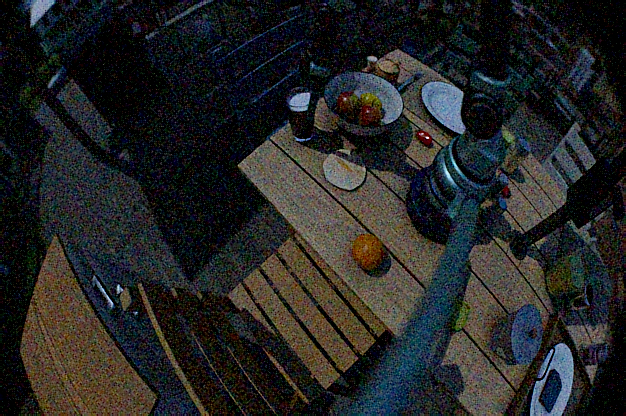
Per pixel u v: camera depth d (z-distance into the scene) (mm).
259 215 1391
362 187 566
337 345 693
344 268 494
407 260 486
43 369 359
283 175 598
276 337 721
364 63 1922
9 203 1785
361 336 696
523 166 551
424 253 487
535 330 271
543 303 380
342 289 762
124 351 421
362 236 457
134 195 1563
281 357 693
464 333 403
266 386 520
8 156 2294
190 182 1540
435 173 404
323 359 680
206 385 355
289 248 835
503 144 281
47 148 2284
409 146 604
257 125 1684
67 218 1586
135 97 1937
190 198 1488
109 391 361
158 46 766
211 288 1241
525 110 1636
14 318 1160
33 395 823
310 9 1220
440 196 410
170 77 916
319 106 689
